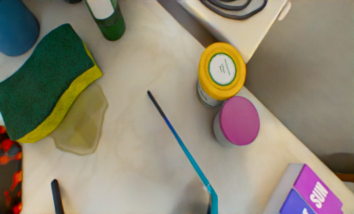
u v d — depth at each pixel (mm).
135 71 199
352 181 616
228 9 245
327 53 527
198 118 184
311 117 733
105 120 183
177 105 188
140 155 174
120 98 190
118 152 174
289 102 777
